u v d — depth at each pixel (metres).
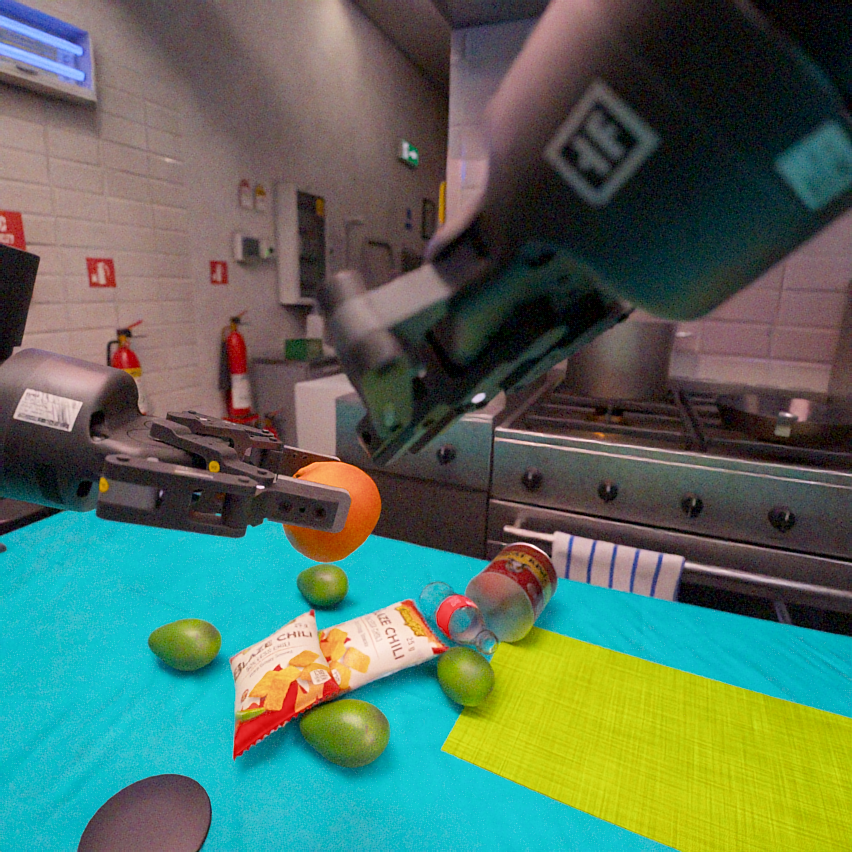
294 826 0.384
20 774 0.407
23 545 0.795
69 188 1.629
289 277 2.675
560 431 1.088
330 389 1.989
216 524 0.202
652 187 0.081
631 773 0.435
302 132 2.717
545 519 1.023
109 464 0.182
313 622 0.563
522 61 0.094
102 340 1.828
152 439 0.228
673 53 0.069
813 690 0.531
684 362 1.485
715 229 0.083
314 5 2.636
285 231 2.615
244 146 2.342
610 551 0.921
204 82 2.069
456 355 0.135
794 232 0.085
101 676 0.529
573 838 0.380
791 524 0.834
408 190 4.015
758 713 0.500
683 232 0.084
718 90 0.069
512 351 0.129
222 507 0.207
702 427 0.990
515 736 0.475
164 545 0.820
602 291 0.144
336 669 0.508
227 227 2.323
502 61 1.470
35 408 0.201
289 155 2.648
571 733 0.479
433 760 0.450
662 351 1.211
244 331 2.526
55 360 0.219
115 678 0.528
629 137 0.078
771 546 0.891
